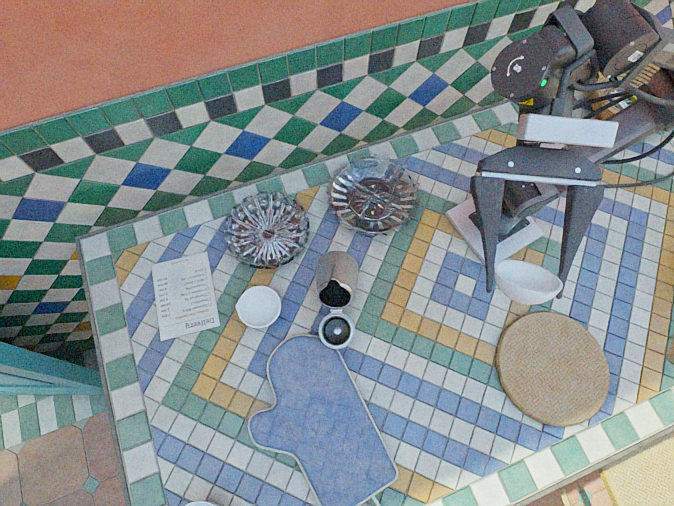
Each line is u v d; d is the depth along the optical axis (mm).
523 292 488
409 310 826
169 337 792
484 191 505
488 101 1085
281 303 823
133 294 823
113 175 821
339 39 743
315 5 674
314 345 773
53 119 668
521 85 445
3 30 537
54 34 565
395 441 737
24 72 593
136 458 718
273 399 758
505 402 765
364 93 886
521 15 857
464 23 819
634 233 896
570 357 784
